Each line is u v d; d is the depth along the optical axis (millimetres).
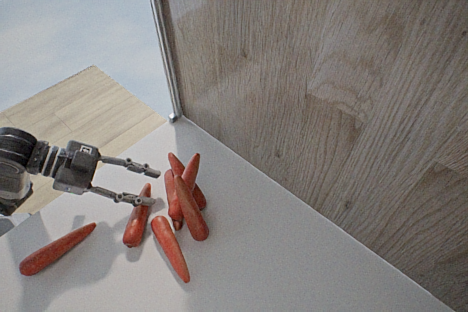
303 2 428
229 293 616
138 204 670
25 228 705
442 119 391
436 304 602
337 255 662
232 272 641
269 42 515
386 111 439
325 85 487
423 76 376
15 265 654
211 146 848
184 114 909
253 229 699
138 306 603
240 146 791
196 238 661
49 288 625
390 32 372
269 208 731
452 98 368
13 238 690
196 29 630
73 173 604
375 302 604
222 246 675
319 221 710
